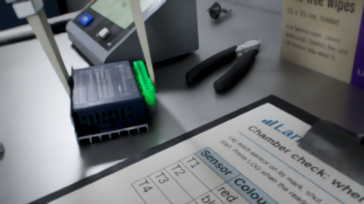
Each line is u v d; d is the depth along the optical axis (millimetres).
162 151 258
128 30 371
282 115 284
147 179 234
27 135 299
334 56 326
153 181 232
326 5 315
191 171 237
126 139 281
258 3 573
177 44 398
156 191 224
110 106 277
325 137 240
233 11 543
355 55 308
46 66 425
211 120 293
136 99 280
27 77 402
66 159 266
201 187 223
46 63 433
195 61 398
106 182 235
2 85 390
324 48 332
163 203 215
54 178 249
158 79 368
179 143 265
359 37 299
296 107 293
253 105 302
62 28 531
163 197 219
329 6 313
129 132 284
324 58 336
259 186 220
